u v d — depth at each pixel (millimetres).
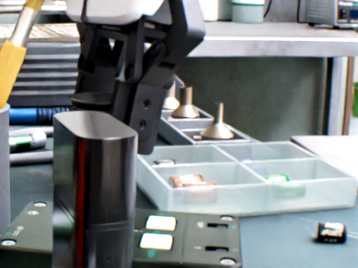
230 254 253
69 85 662
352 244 316
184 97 577
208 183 380
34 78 660
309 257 304
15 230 286
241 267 244
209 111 1800
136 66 358
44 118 615
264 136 1834
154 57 350
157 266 251
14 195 415
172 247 263
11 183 440
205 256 253
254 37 1182
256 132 1829
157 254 257
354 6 1463
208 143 482
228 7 1721
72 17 415
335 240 318
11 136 556
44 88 663
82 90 415
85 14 394
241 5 1631
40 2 334
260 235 336
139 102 365
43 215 305
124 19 351
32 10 334
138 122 368
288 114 1830
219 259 249
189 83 1777
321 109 1840
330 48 1191
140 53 359
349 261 295
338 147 870
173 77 366
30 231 285
